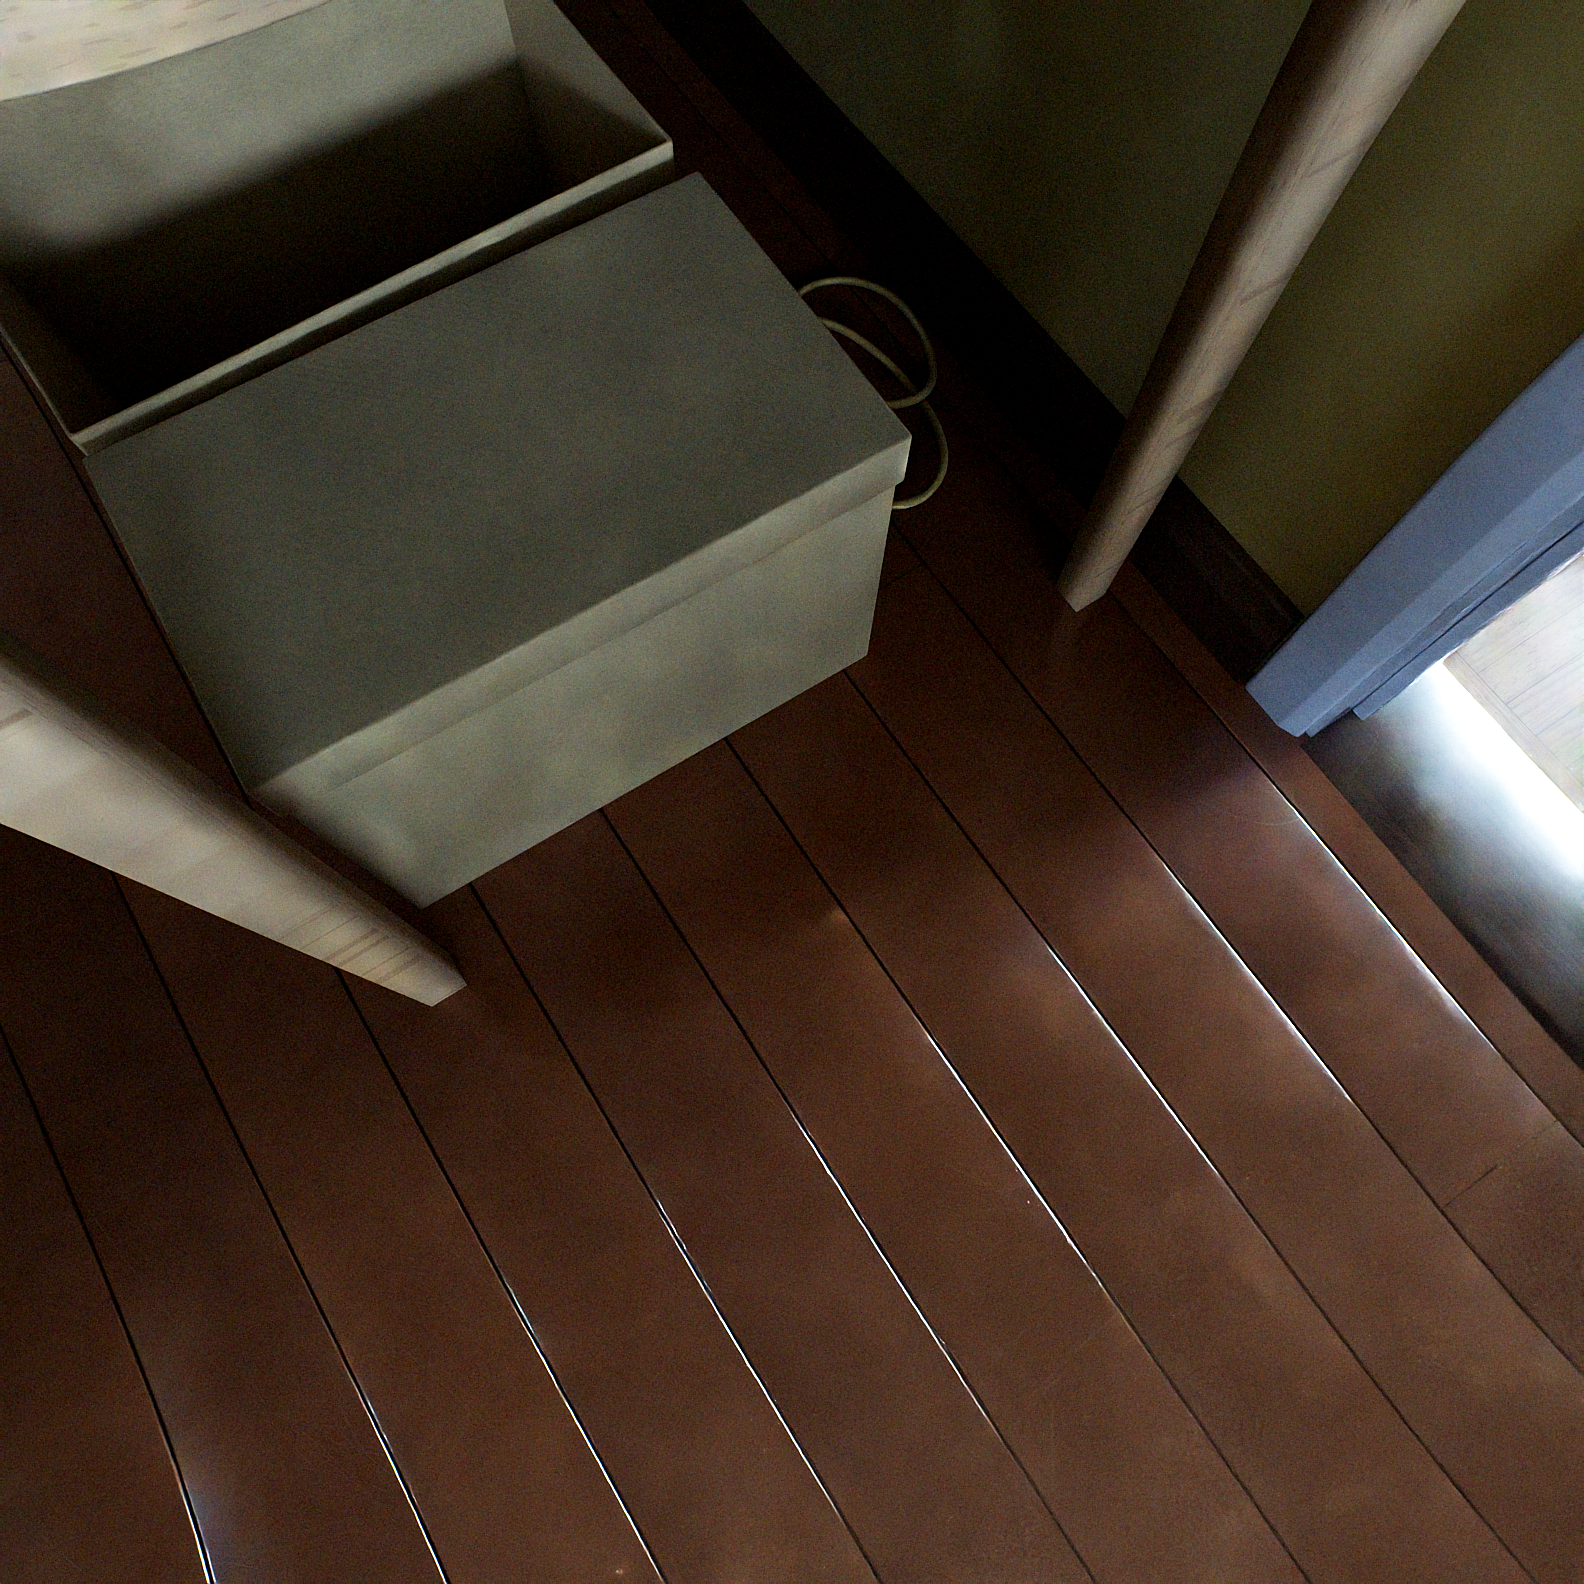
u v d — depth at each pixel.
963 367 0.949
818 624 0.757
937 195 0.876
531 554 0.580
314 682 0.556
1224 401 0.727
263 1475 0.678
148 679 0.853
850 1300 0.711
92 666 0.856
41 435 0.926
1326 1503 0.675
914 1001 0.774
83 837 0.376
